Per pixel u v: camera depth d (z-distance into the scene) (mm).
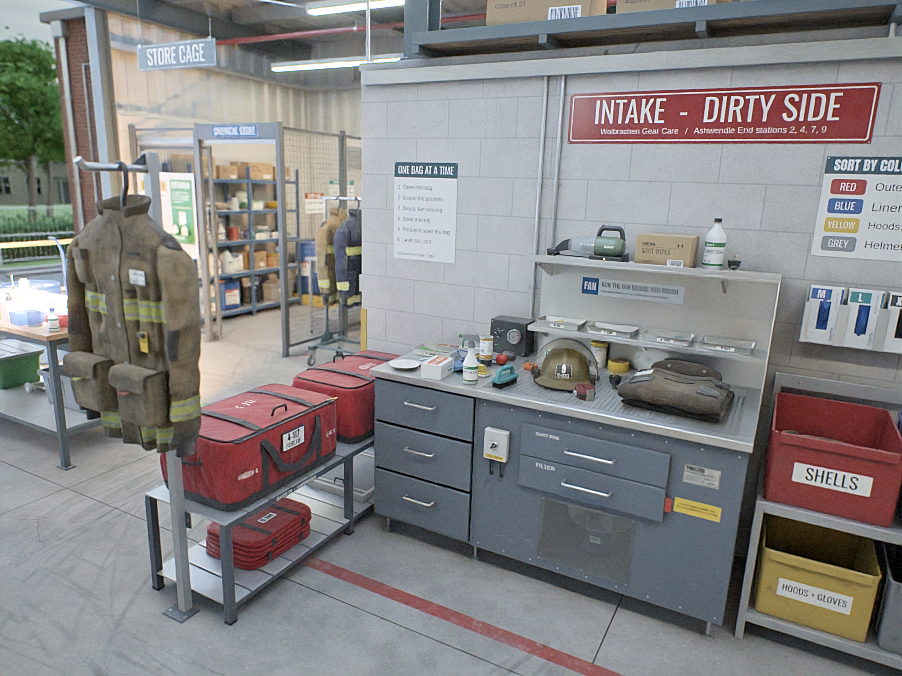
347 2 4990
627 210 3107
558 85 3147
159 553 2752
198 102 7829
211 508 2579
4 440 4262
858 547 2802
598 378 2885
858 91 2576
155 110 7368
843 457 2302
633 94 2986
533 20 3056
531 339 3402
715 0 2701
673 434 2413
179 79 7550
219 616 2624
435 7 3548
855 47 2513
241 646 2460
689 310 3017
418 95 3523
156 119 7207
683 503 2477
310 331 7527
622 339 3027
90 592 2748
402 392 3001
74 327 2340
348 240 5758
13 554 3001
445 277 3669
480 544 2981
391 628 2587
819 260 2761
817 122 2663
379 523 3380
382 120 3663
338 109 9322
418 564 3028
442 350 3395
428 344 3427
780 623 2504
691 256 2785
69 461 3899
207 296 6840
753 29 2779
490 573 2976
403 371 3028
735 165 2844
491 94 3321
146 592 2760
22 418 4024
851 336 2675
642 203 3067
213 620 2599
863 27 2523
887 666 2467
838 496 2337
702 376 2749
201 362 6197
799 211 2760
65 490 3620
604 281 3184
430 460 3002
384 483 3166
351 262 5827
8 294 3904
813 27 2713
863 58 2519
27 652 2394
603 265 2917
